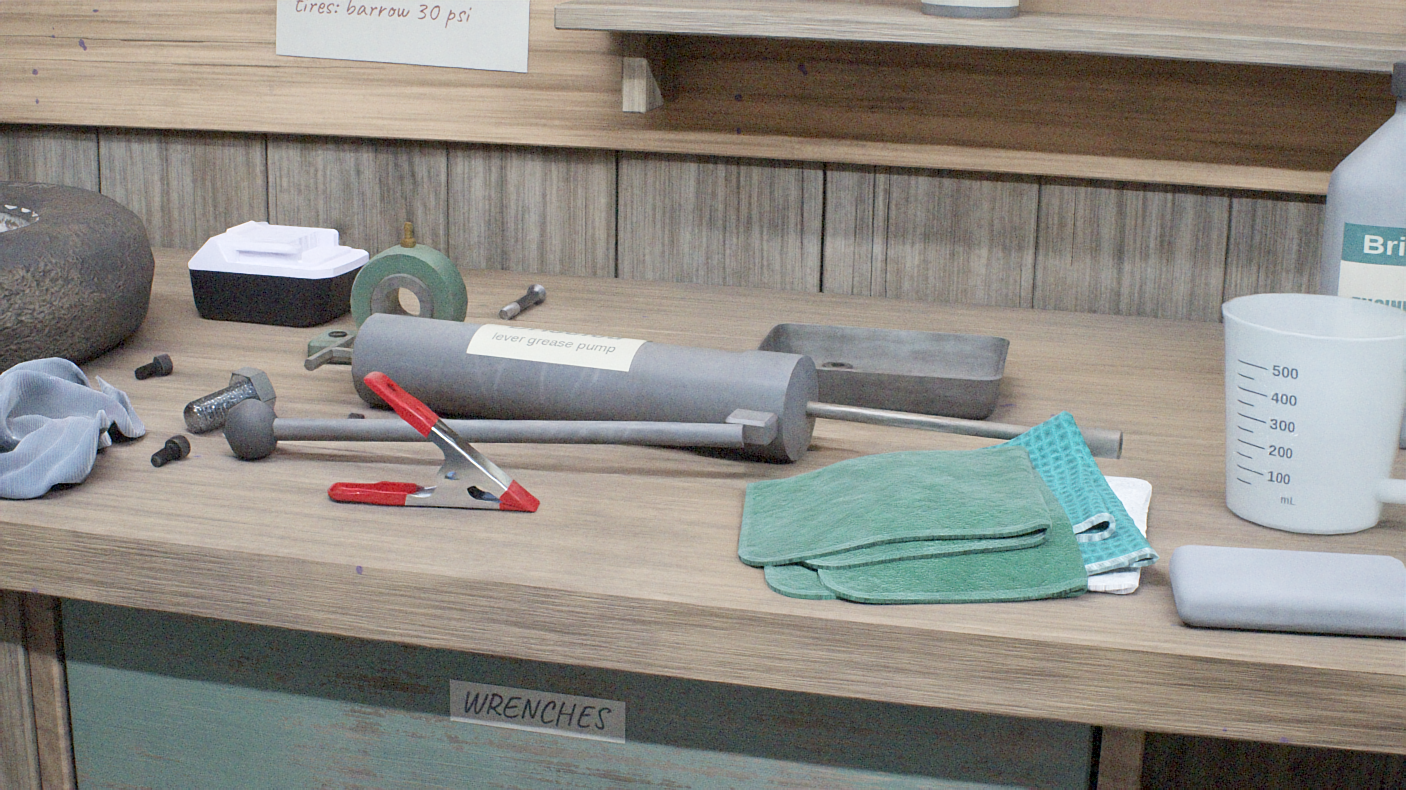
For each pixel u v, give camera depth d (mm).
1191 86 1383
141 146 1618
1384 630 837
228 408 1117
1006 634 849
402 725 989
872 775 931
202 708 1018
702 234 1516
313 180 1586
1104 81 1397
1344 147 1366
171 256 1595
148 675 1022
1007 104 1419
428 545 942
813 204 1488
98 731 1039
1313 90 1361
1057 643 843
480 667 969
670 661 891
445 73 1521
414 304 1438
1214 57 1260
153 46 1577
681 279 1529
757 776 946
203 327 1358
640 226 1527
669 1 1403
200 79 1574
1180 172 1400
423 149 1556
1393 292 1095
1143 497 998
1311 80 1360
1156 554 899
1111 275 1445
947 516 918
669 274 1530
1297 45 1245
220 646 1005
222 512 981
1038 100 1413
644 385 1083
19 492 990
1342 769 1492
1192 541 964
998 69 1415
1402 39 1292
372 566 918
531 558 928
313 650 991
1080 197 1436
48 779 1054
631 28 1354
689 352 1088
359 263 1384
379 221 1580
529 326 1376
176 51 1573
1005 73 1414
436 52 1517
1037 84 1410
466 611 911
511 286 1502
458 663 972
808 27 1323
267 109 1566
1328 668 816
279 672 1000
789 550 921
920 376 1157
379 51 1528
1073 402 1209
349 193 1581
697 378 1074
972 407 1158
